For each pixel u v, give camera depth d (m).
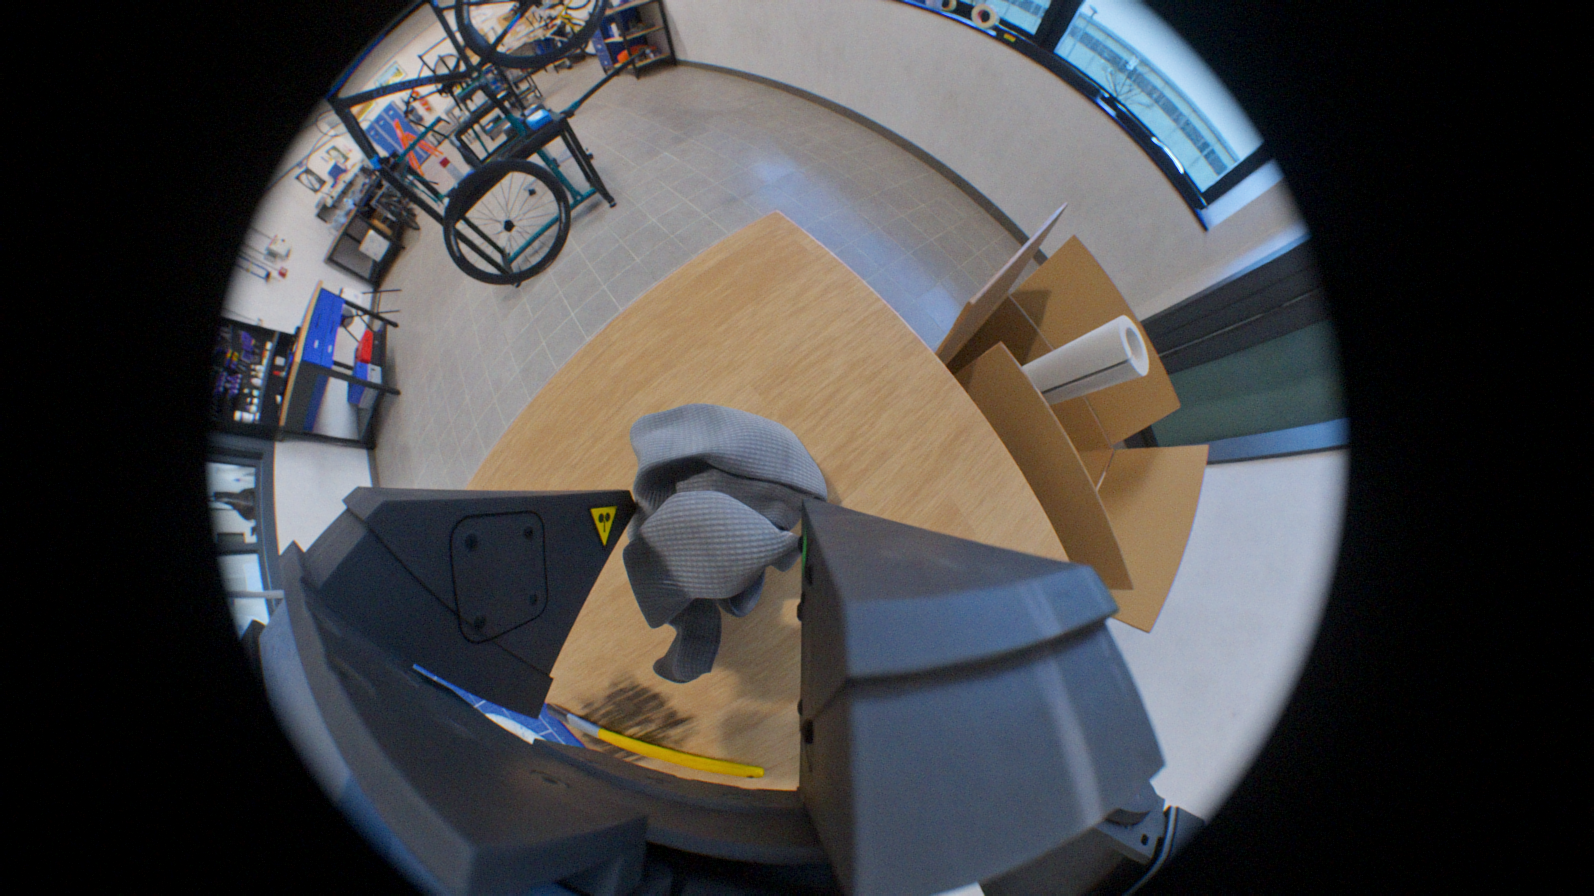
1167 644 0.144
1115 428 0.261
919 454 0.155
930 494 0.153
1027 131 0.641
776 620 0.145
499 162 0.568
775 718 0.136
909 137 1.168
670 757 0.123
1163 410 0.193
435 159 1.733
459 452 1.041
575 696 0.135
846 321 0.164
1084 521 0.165
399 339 1.155
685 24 0.994
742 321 0.165
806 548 0.066
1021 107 0.558
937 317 1.105
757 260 0.170
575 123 1.404
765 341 0.163
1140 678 0.151
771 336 0.163
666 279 0.169
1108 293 0.199
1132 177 0.387
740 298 0.166
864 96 1.086
